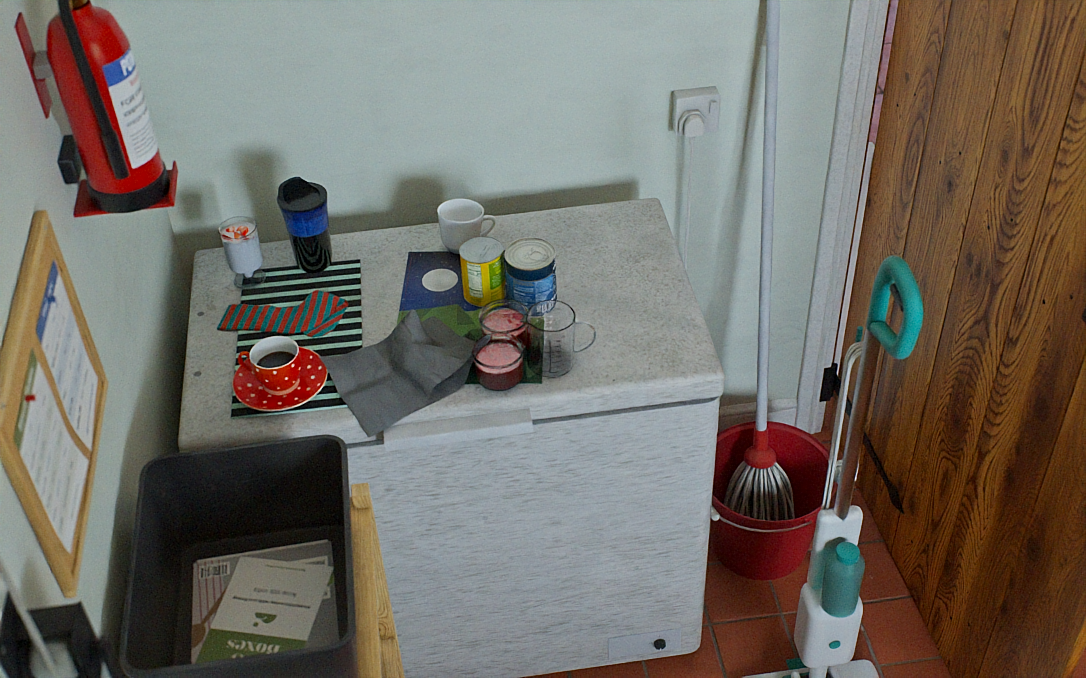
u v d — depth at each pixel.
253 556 1.996
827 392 3.095
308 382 2.154
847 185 2.693
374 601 1.928
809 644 2.421
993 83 2.105
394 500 2.245
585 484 2.285
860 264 2.815
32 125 1.681
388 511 2.261
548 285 2.238
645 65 2.457
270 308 2.307
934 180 2.381
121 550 1.860
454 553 2.362
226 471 1.940
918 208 2.470
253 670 1.664
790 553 2.790
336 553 1.994
